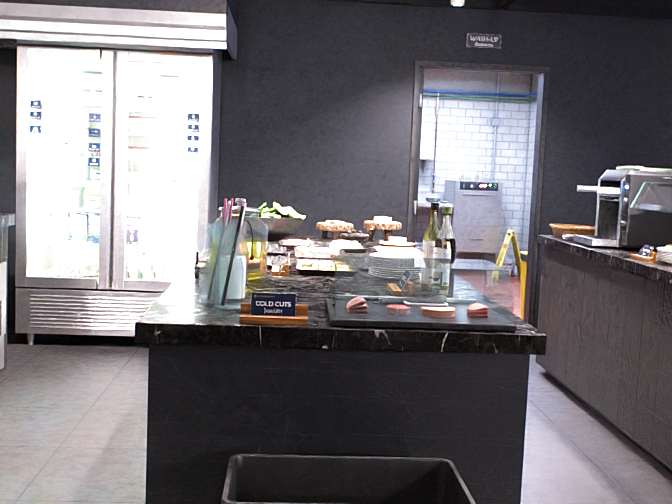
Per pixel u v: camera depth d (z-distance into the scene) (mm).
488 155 11200
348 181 6454
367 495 1985
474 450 2144
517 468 2155
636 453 4037
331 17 6333
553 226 5417
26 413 4258
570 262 5013
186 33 5226
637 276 4060
